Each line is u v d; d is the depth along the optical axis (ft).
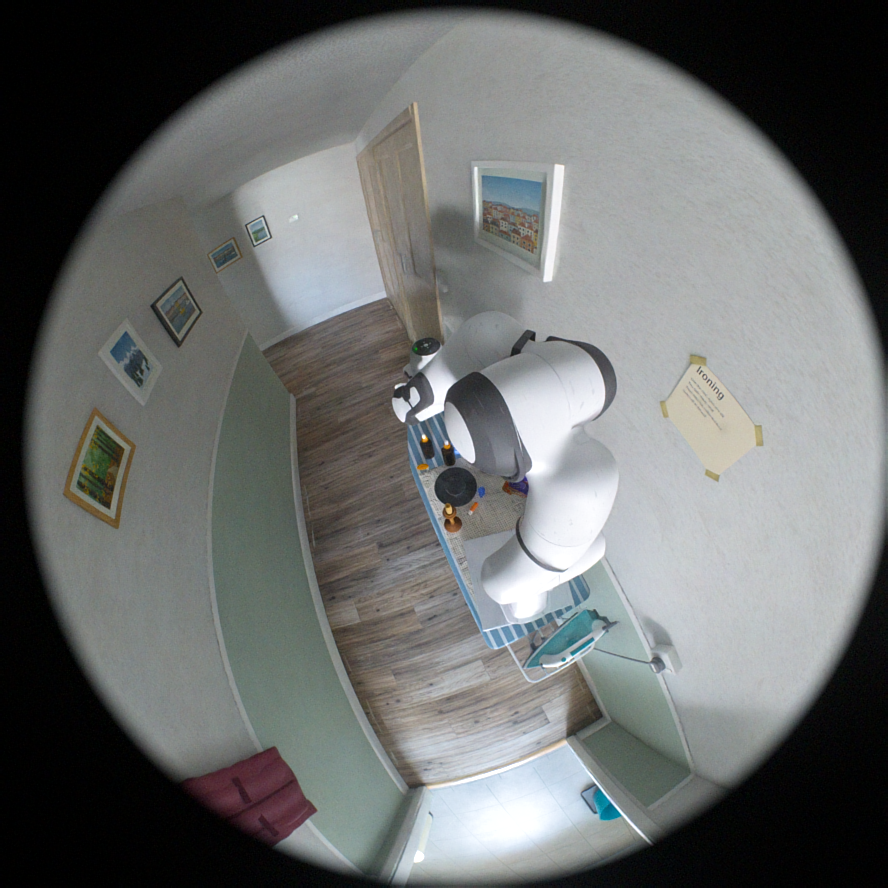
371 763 2.409
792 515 0.472
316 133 2.566
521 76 0.455
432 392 1.451
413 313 7.111
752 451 0.683
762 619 0.562
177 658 1.029
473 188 1.640
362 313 10.474
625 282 1.055
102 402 0.984
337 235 7.801
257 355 5.786
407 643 4.392
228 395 4.062
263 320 9.032
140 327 1.576
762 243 0.286
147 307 1.657
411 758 2.898
